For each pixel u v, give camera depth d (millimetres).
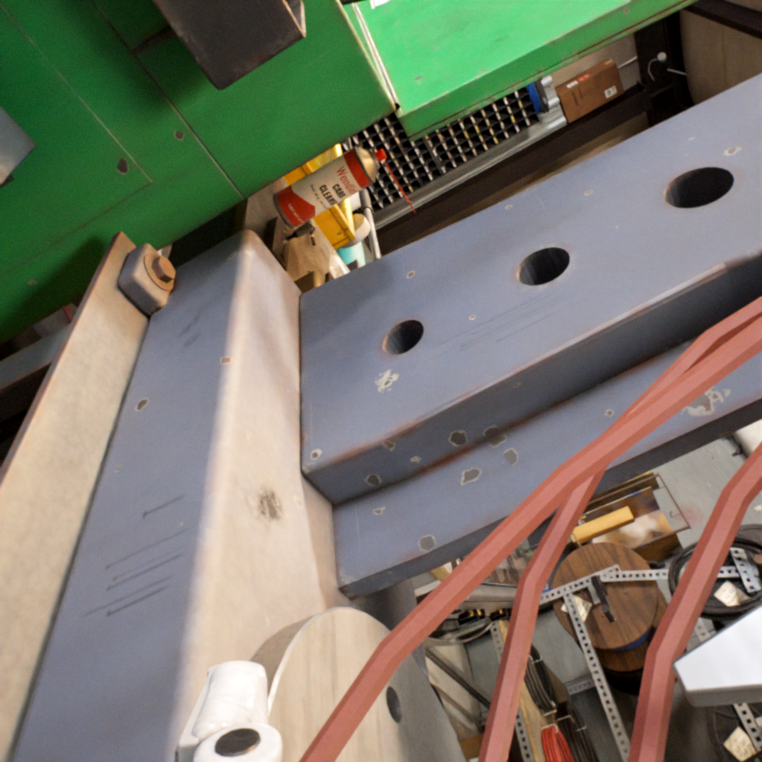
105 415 413
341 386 444
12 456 336
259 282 496
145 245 524
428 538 371
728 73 5457
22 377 436
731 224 368
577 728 2822
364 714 134
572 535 3181
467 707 3260
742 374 344
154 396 411
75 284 633
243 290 465
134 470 361
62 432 373
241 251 509
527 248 449
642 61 5985
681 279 358
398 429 387
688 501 3612
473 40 696
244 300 456
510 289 426
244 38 405
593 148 6754
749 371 343
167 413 387
